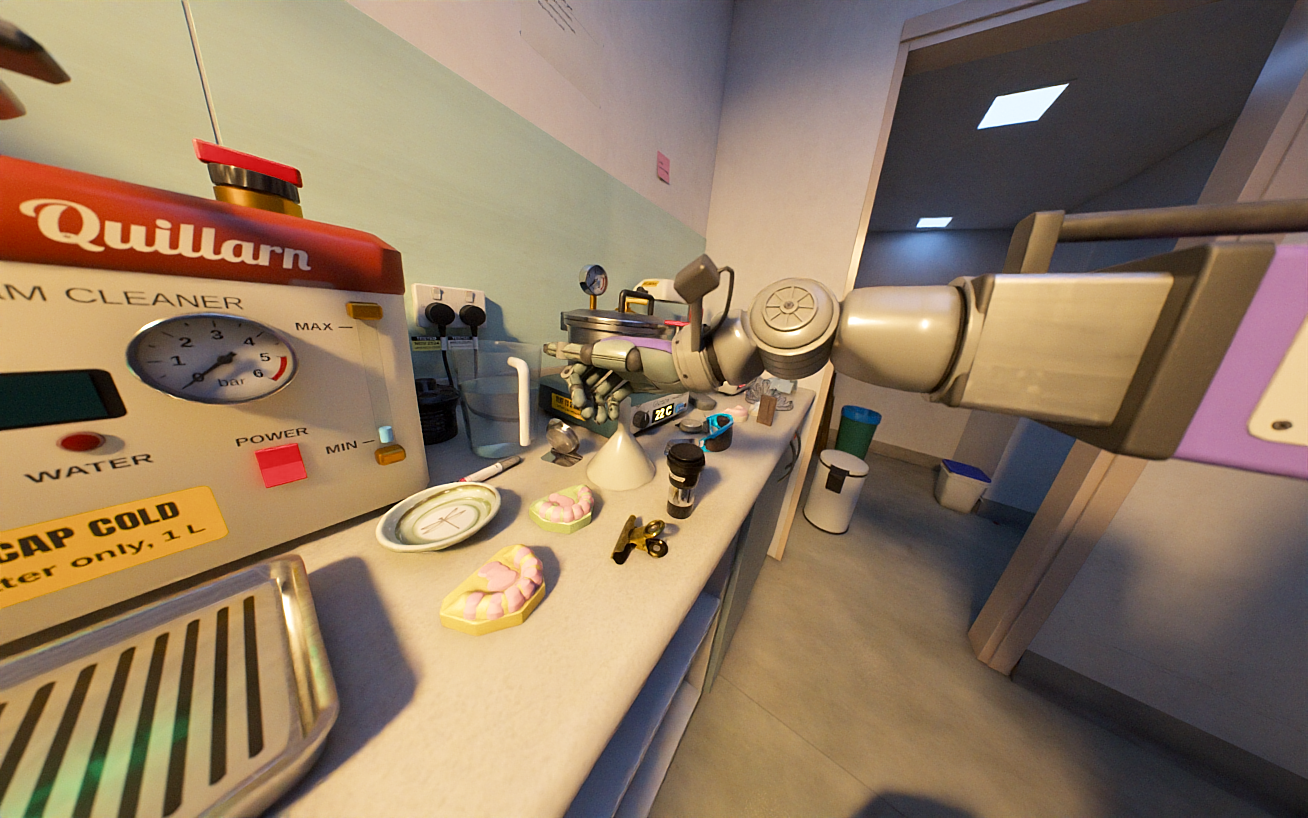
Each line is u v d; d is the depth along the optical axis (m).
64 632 0.150
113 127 0.249
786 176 1.064
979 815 0.630
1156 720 0.761
